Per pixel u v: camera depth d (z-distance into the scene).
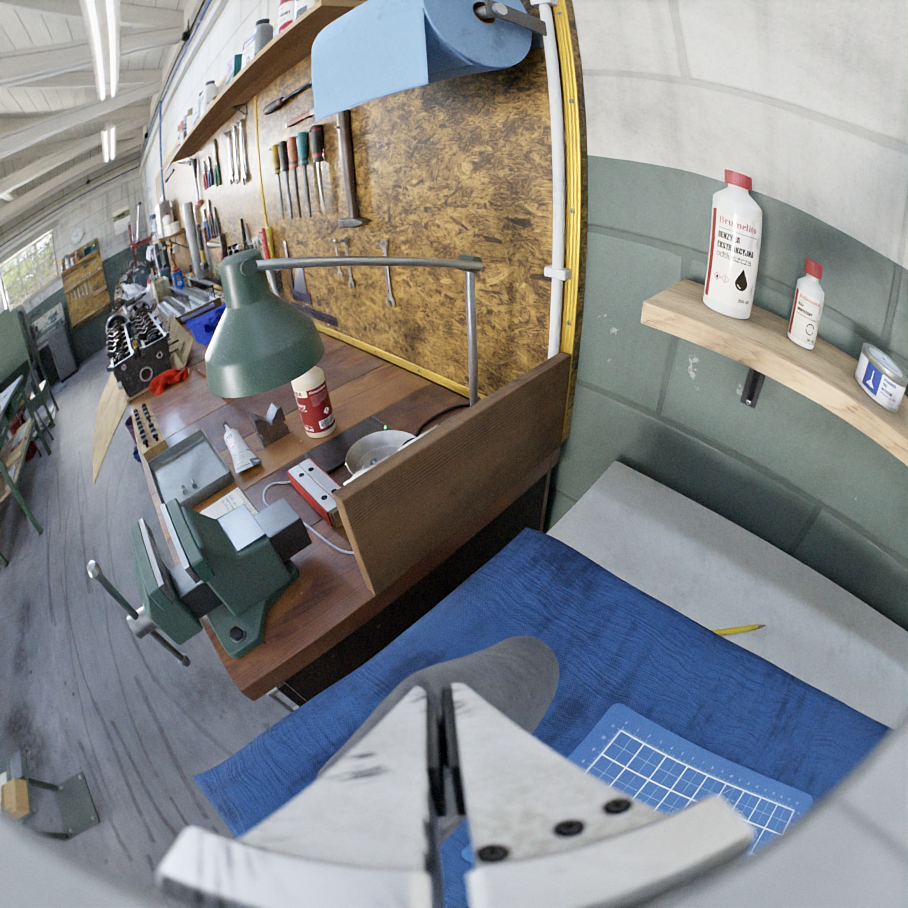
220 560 0.396
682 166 0.347
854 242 0.217
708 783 0.180
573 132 0.398
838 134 0.151
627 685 0.279
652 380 0.545
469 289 0.549
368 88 0.326
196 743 0.902
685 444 0.549
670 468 0.588
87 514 1.770
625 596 0.348
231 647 0.408
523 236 0.553
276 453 0.726
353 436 0.736
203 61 0.947
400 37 0.253
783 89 0.167
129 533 1.678
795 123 0.188
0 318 1.714
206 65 0.944
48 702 0.740
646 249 0.452
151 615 0.342
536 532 0.422
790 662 0.315
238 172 1.096
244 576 0.429
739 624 0.383
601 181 0.438
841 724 0.158
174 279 1.821
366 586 0.505
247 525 0.452
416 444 0.449
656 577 0.461
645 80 0.294
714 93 0.242
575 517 0.551
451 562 0.617
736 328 0.297
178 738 0.896
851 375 0.241
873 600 0.323
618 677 0.286
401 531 0.476
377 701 0.280
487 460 0.547
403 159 0.619
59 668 0.921
